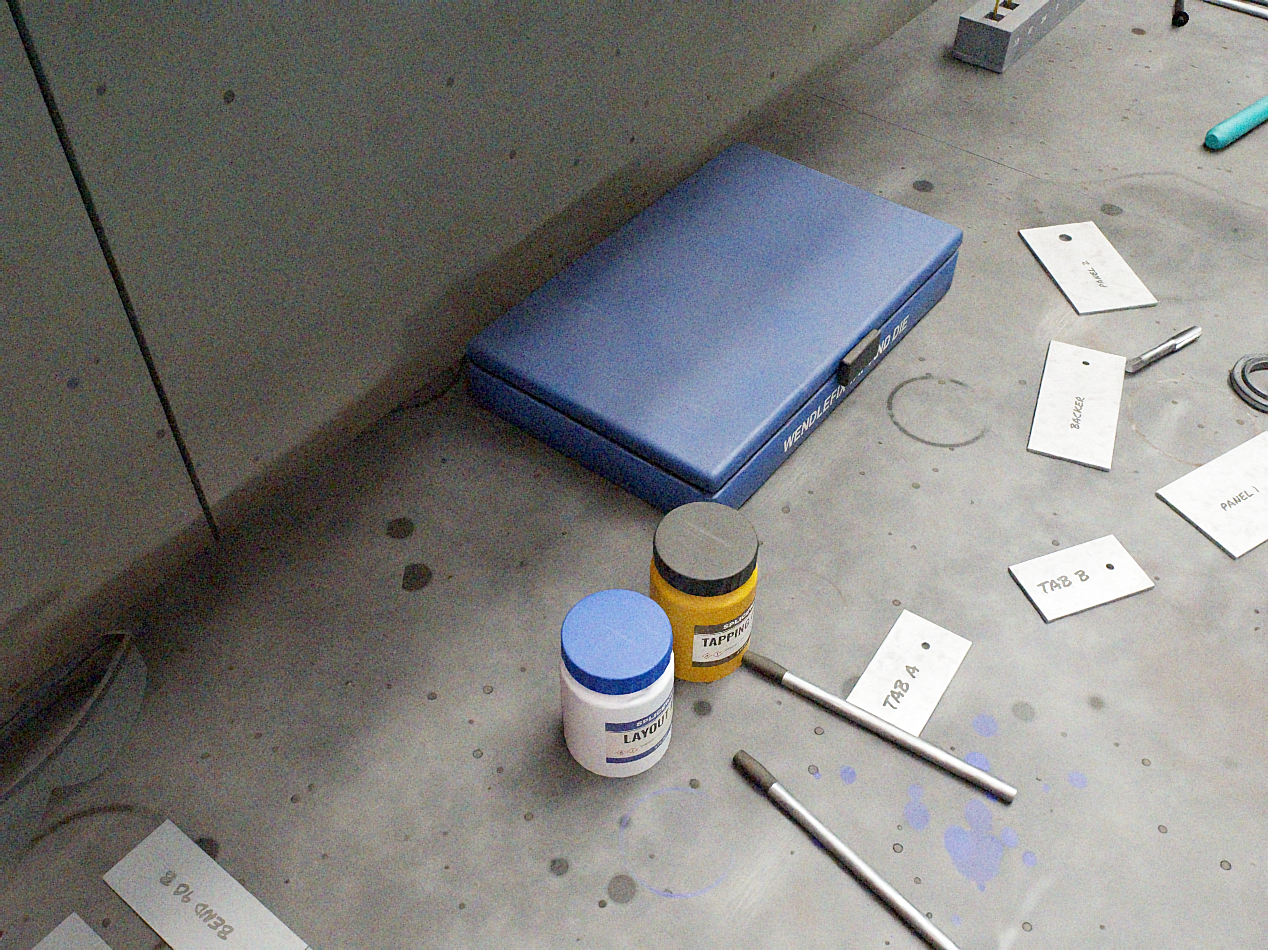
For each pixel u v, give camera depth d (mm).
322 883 546
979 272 862
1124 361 790
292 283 698
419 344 821
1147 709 610
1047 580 664
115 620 647
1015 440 744
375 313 769
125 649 583
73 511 644
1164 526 695
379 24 661
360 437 744
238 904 537
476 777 583
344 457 732
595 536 689
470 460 731
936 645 633
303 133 653
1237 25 1129
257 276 674
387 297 772
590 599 554
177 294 634
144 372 640
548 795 577
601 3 810
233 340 681
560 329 736
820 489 715
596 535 690
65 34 519
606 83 856
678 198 834
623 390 699
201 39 575
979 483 719
